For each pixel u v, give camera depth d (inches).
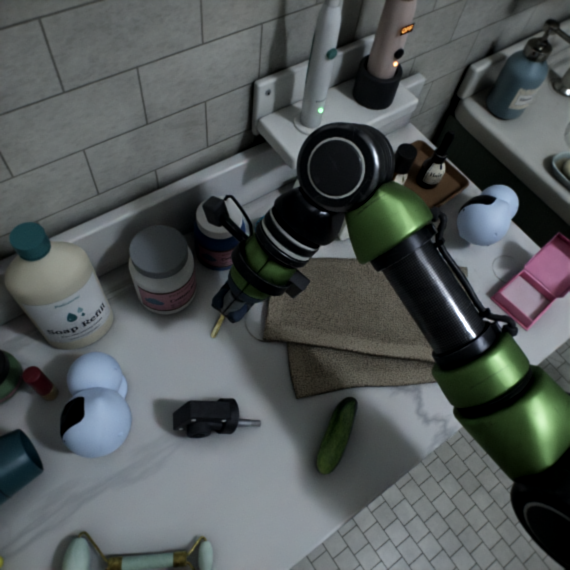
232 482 23.74
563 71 41.68
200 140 25.93
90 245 25.46
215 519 22.92
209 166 27.51
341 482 24.24
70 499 22.70
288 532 22.98
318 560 52.75
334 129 16.21
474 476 58.48
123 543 22.10
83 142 21.63
